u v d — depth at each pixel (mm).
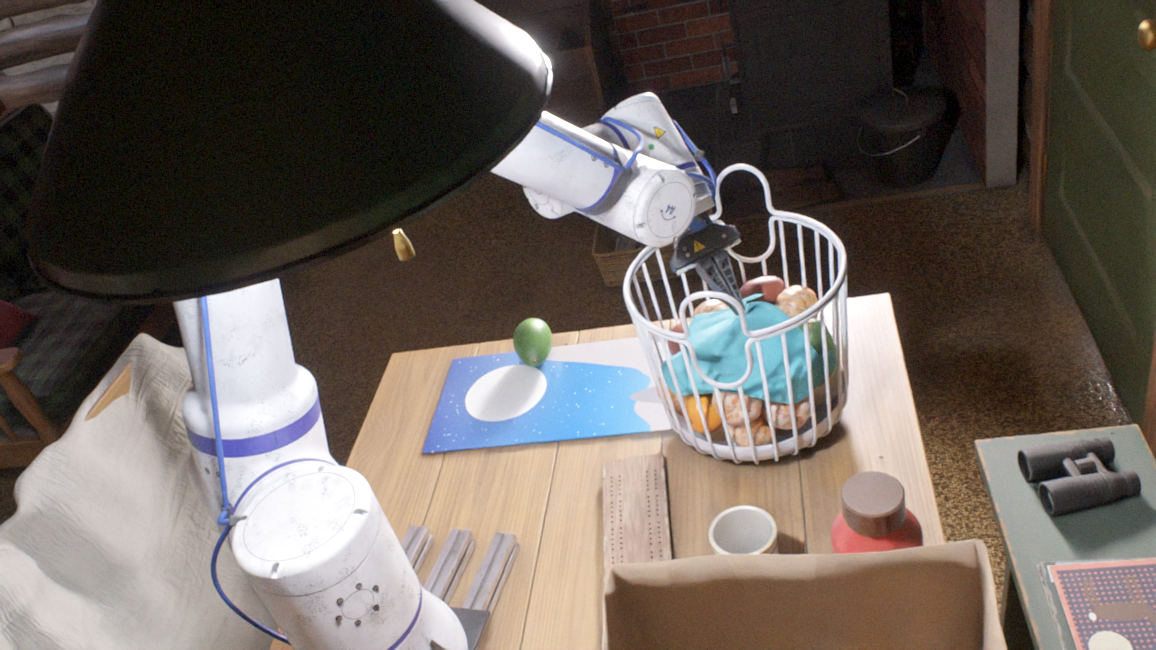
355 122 535
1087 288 2476
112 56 549
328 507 1059
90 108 553
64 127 574
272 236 518
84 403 1685
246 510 1088
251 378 1117
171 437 1776
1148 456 1629
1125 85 2043
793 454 1373
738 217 3351
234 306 1075
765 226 3275
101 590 1609
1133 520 1540
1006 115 2985
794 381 1282
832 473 1355
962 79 3301
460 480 1524
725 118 3970
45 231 576
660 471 1409
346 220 523
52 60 4750
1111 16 2040
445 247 3685
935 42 3771
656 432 1504
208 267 520
